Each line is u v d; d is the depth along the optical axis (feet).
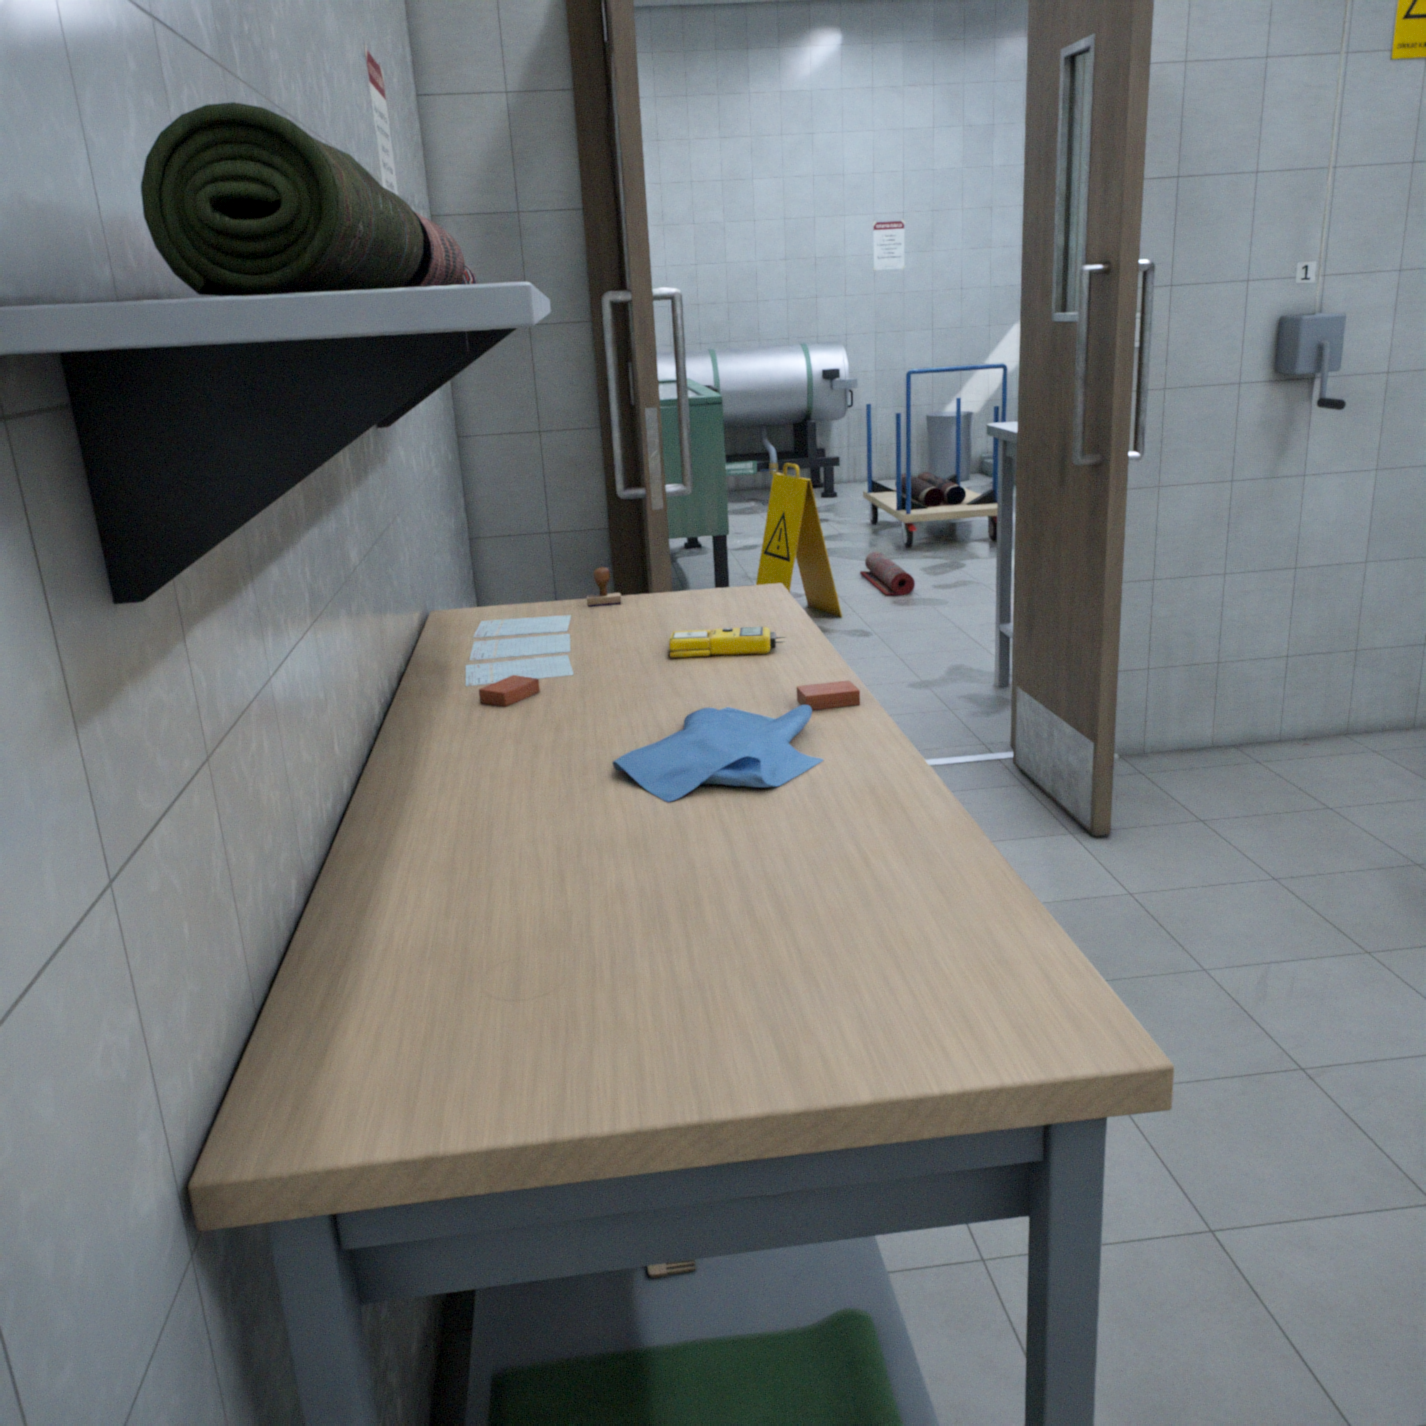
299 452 2.356
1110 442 8.947
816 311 27.718
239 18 3.897
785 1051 2.790
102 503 2.343
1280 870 9.227
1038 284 9.904
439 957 3.283
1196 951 8.195
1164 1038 7.287
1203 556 11.087
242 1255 2.842
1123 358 8.765
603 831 4.007
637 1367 4.401
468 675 5.802
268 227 1.941
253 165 1.917
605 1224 2.911
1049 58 9.347
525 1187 2.570
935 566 19.821
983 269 27.871
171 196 1.929
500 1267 2.912
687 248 27.007
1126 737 11.535
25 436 2.087
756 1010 2.956
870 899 3.461
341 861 3.899
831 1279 4.778
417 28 9.142
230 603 3.188
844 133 26.688
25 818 1.962
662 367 26.052
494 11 9.166
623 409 10.079
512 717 5.179
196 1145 2.601
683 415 8.657
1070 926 8.593
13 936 1.890
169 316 1.848
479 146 9.419
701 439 17.560
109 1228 2.146
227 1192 2.490
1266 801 10.424
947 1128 2.648
